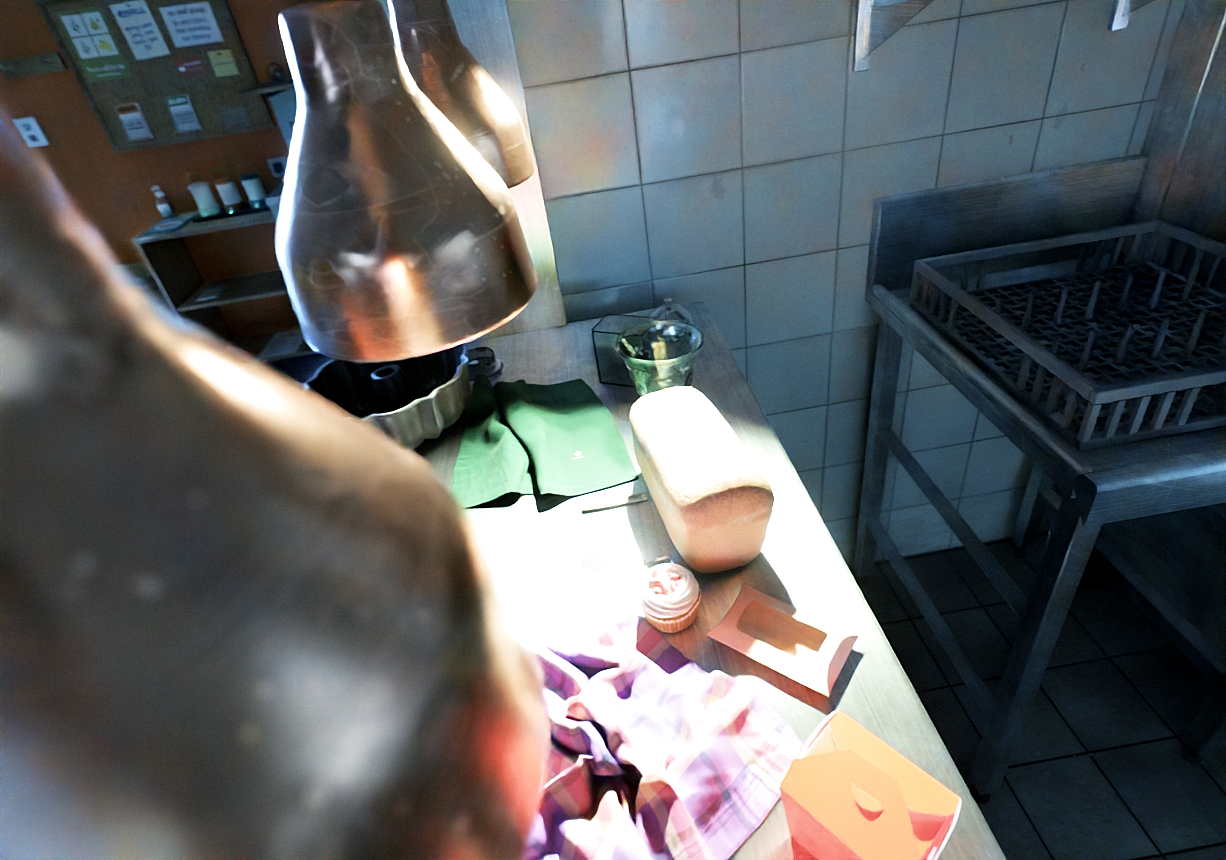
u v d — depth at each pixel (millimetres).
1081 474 867
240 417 135
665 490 704
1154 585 1484
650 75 1163
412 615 144
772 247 1364
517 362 1188
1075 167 1314
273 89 2738
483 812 156
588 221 1293
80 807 102
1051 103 1265
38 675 101
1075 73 1239
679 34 1133
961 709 1543
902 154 1288
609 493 859
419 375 1147
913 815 433
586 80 1156
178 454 120
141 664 108
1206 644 1324
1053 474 923
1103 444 925
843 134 1255
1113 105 1280
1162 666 1564
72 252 117
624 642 663
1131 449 918
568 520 827
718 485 669
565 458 924
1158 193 1307
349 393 1103
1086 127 1298
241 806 112
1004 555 1891
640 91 1175
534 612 713
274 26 2896
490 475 910
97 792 103
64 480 107
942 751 540
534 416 975
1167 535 1425
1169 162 1272
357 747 126
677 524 694
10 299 105
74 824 101
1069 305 1238
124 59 2892
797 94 1207
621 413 1008
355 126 394
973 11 1163
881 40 1094
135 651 108
